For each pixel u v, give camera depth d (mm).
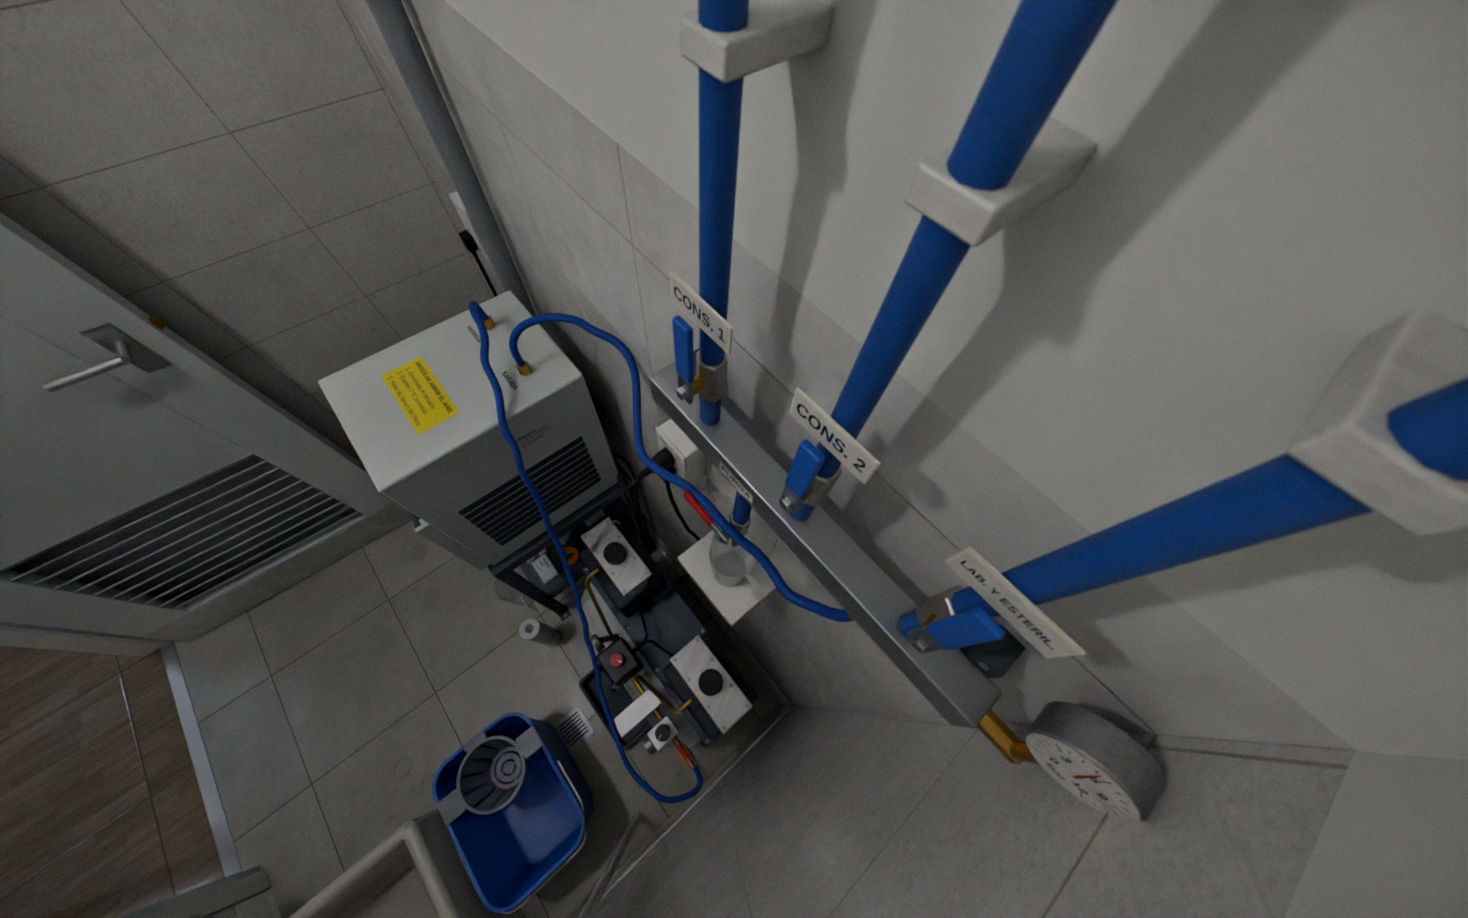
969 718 339
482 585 1685
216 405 1073
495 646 1593
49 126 752
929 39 179
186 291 1000
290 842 1331
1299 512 123
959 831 361
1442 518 102
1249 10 121
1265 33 121
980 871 311
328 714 1480
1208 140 138
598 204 494
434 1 530
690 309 324
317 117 943
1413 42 106
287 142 941
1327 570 175
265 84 868
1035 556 288
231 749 1427
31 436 912
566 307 848
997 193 141
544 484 995
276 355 1201
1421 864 161
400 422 767
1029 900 265
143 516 1267
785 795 766
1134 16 136
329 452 1345
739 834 781
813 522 405
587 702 1526
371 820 1362
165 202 891
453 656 1573
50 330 821
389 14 577
